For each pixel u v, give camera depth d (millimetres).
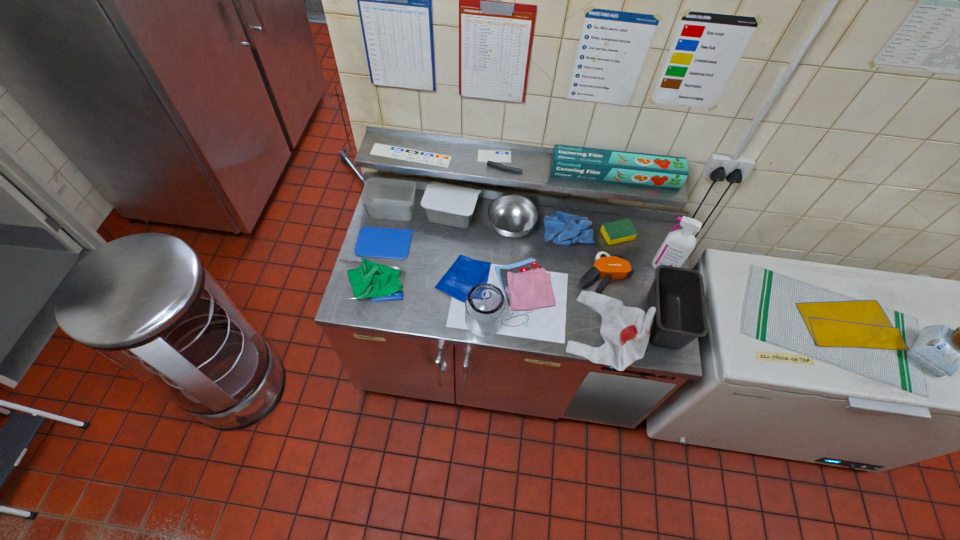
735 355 1660
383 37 1505
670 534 2117
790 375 1625
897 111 1477
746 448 2212
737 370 1630
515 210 1953
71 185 2547
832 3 1233
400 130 1817
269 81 2783
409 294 1745
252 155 2711
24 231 2672
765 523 2151
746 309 1759
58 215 2577
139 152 2337
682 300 1739
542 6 1368
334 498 2156
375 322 1679
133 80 1970
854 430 1853
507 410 2250
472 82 1591
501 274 1764
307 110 3318
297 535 2073
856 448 2010
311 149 3375
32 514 2066
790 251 2073
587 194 1723
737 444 2184
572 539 2094
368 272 1776
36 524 2067
